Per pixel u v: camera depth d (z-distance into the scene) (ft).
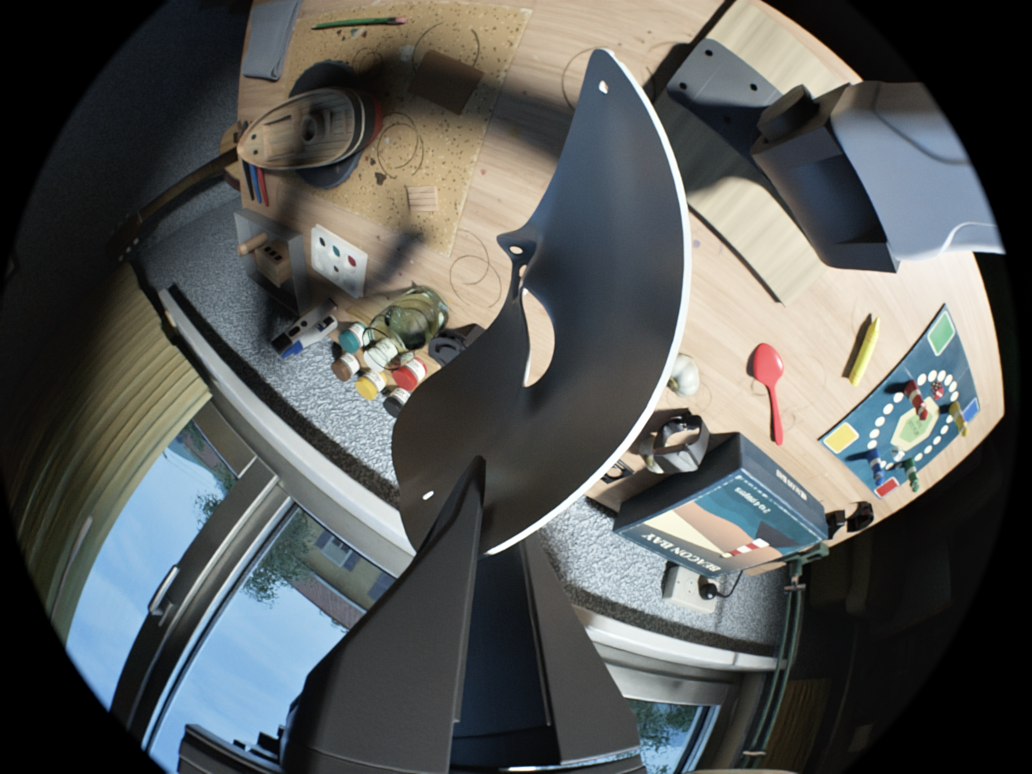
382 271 1.377
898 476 0.674
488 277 1.171
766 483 0.955
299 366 1.862
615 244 0.277
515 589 0.199
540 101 0.672
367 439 1.739
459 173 0.919
